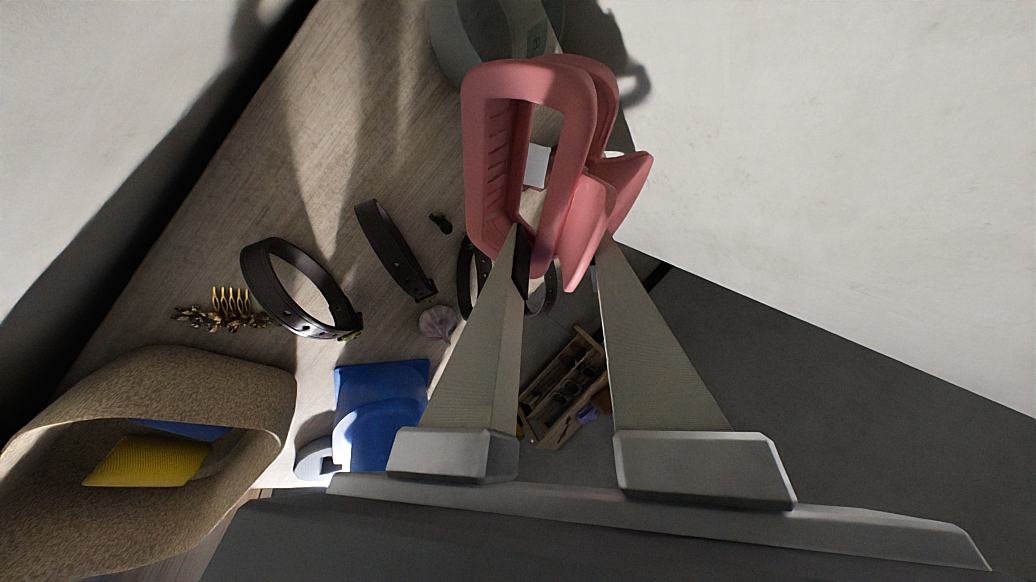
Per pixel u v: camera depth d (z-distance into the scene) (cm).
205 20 13.9
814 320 43.2
